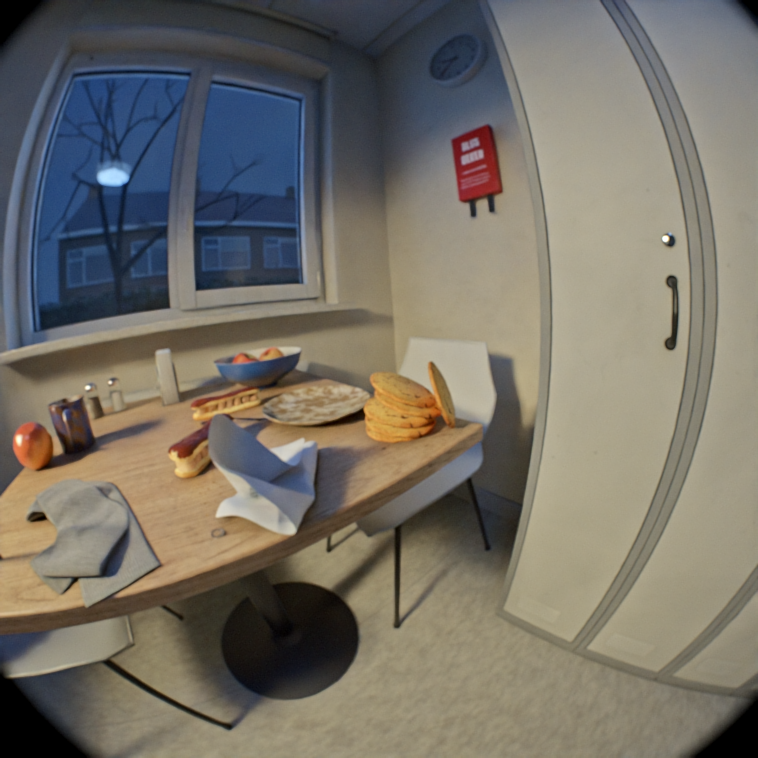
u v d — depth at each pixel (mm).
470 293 1047
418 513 1159
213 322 765
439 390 352
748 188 131
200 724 200
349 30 863
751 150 103
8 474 308
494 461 1080
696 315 243
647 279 293
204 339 830
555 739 175
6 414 330
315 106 1029
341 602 698
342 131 1070
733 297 193
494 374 1028
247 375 583
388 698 377
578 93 273
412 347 1025
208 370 848
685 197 215
